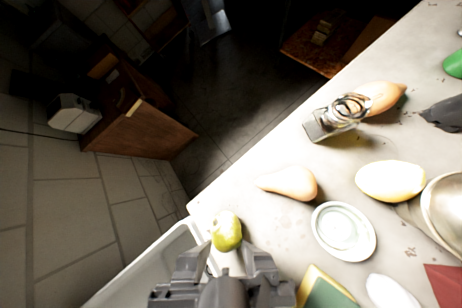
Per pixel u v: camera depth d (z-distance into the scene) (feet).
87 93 2.581
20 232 1.236
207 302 0.297
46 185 1.611
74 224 1.568
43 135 1.850
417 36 0.781
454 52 0.670
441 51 0.726
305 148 0.786
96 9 4.647
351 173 0.689
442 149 0.616
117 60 2.646
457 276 0.469
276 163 0.809
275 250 0.691
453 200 0.401
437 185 0.449
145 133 2.856
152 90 4.178
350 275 0.588
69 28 3.039
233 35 5.426
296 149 0.799
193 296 0.367
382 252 0.580
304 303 0.552
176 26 5.719
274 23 4.970
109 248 1.673
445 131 0.627
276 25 4.914
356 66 0.834
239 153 3.937
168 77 5.869
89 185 2.000
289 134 0.835
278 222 0.721
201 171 4.129
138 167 3.144
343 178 0.693
